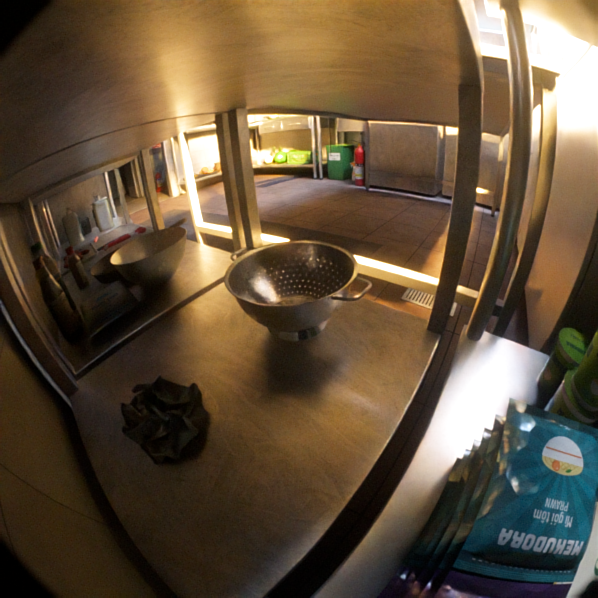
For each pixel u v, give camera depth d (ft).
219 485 0.845
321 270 1.835
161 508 0.706
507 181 0.940
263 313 1.279
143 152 2.843
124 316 1.857
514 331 2.349
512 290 1.527
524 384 1.112
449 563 0.307
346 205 6.492
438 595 0.205
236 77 0.778
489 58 0.821
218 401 1.217
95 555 0.301
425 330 1.581
